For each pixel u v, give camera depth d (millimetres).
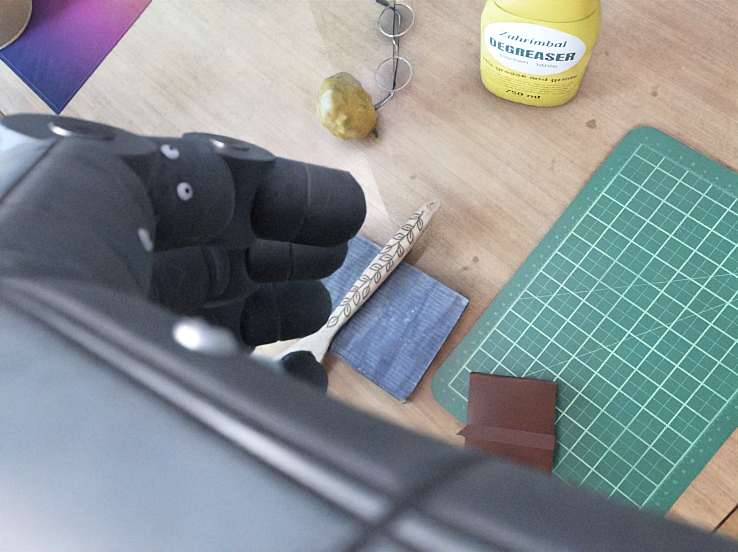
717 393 463
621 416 479
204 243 93
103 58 694
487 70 518
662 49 522
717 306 473
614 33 537
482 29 467
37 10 737
